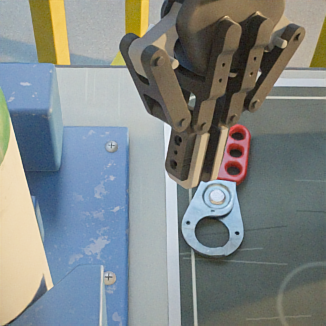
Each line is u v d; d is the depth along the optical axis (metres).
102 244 0.521
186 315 0.506
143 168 0.566
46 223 0.527
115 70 0.614
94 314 0.394
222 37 0.394
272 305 0.513
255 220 0.547
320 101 0.607
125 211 0.535
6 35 1.801
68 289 0.401
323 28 0.914
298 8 1.890
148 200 0.552
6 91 0.493
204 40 0.396
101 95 0.600
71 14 1.846
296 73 0.621
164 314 0.506
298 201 0.557
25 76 0.500
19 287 0.373
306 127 0.592
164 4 0.388
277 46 0.451
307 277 0.525
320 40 0.932
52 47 1.169
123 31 1.824
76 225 0.527
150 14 1.857
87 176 0.549
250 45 0.416
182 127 0.415
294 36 0.449
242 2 0.403
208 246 0.534
